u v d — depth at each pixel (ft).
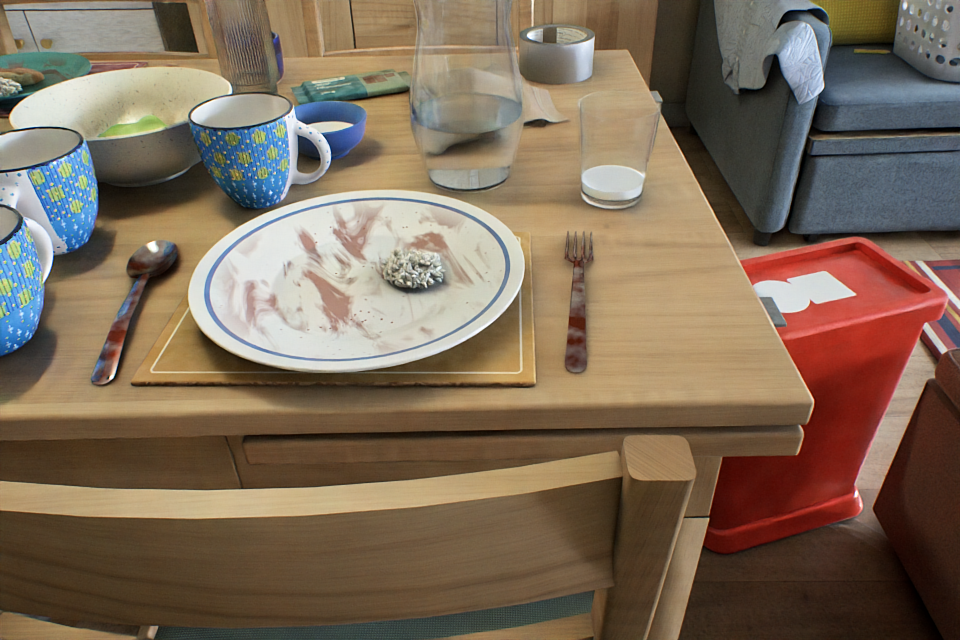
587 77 3.439
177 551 1.000
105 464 1.983
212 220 2.415
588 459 1.022
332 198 2.327
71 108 2.767
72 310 2.020
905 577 4.097
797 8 5.946
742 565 4.172
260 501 0.977
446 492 0.981
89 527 0.979
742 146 6.979
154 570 1.028
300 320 1.890
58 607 1.106
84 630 1.395
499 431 1.749
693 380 1.729
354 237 2.226
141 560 1.016
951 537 3.597
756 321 1.907
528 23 4.166
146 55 4.311
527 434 1.740
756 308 1.952
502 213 2.409
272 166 2.335
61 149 2.282
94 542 0.998
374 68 3.633
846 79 6.364
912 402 5.199
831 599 3.997
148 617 1.097
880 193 6.479
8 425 1.698
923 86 6.160
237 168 2.299
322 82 3.354
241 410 1.686
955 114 6.068
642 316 1.936
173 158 2.471
